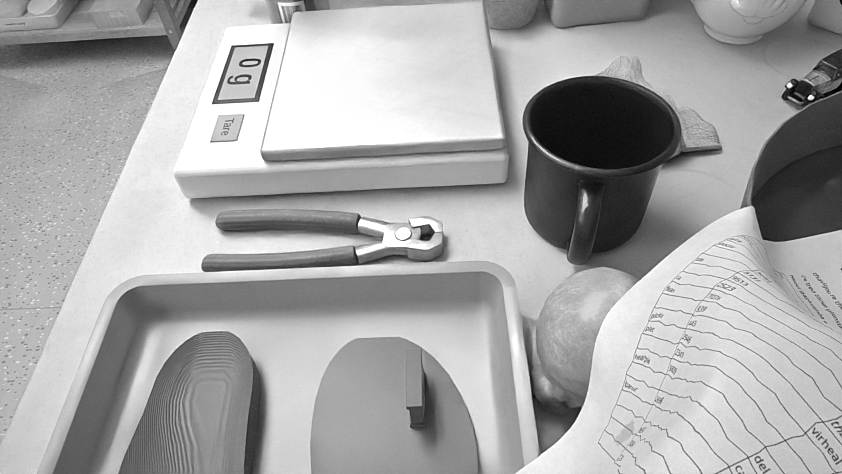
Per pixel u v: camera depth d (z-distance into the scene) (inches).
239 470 11.72
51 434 13.15
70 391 12.47
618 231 14.62
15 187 65.48
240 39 20.62
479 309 14.32
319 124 16.63
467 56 18.25
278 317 14.59
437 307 14.43
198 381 13.31
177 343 14.34
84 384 12.56
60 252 58.89
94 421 12.65
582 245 13.18
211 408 12.90
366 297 14.37
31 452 12.91
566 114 15.58
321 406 12.82
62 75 79.07
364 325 14.31
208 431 12.57
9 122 73.19
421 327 14.17
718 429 6.94
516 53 21.23
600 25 22.01
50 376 14.08
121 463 12.54
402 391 12.92
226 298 14.43
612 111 15.37
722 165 17.03
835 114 13.68
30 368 50.64
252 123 17.61
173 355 13.32
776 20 19.16
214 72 19.44
